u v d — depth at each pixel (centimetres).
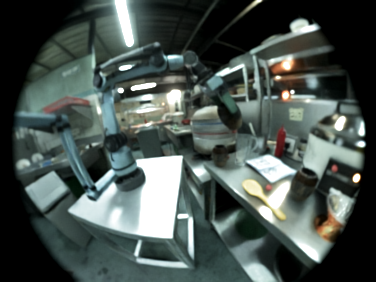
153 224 22.2
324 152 15.7
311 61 85.8
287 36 21.3
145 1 69.9
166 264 43.0
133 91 541.1
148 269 43.6
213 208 66.0
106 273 31.0
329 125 14.3
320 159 17.2
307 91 233.7
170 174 46.1
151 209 27.4
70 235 38.0
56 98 78.0
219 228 63.9
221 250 57.0
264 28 127.5
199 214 98.3
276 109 62.0
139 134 183.5
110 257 46.0
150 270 43.0
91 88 102.8
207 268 44.4
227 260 47.6
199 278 37.5
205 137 82.7
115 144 32.1
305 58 90.6
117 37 139.3
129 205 28.7
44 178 37.8
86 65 86.4
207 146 84.6
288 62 130.9
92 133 122.5
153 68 24.8
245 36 174.6
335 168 11.0
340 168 9.6
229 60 355.6
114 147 32.6
